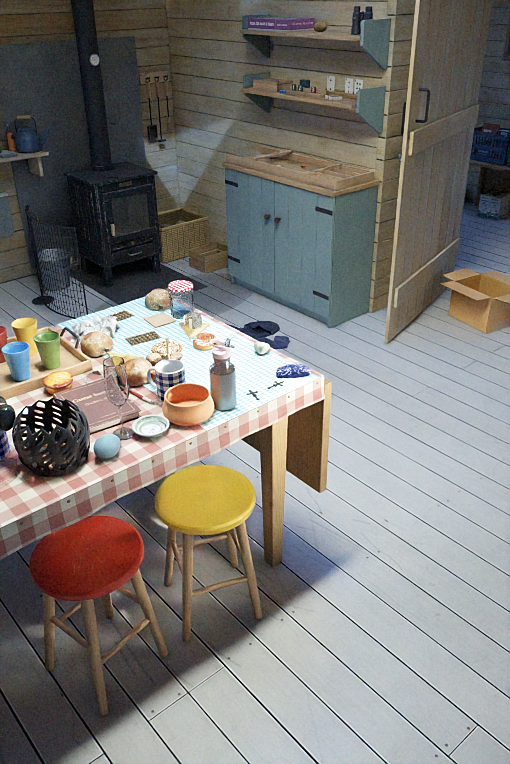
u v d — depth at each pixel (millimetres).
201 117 4801
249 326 4034
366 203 3790
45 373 2049
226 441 1850
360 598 2257
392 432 3079
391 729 1863
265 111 4233
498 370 3550
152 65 4791
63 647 2106
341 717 1895
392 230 3994
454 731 1855
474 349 3753
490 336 3886
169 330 2301
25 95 4275
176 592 2290
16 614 2219
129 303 2498
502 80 5582
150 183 4466
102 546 1848
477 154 5588
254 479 2803
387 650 2086
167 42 4791
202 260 4751
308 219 3802
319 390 2038
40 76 4290
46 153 4290
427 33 3118
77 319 2385
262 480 2220
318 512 2624
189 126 4942
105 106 4641
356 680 1994
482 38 3741
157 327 2320
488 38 5553
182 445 1750
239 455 2945
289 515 2612
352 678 2000
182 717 1901
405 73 3562
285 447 2148
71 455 1611
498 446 2977
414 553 2430
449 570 2358
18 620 2198
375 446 2988
